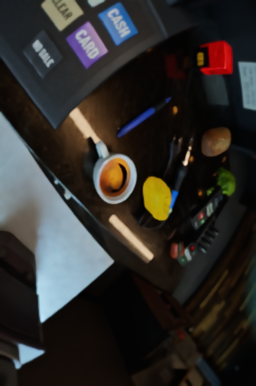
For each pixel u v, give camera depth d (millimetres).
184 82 272
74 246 398
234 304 3159
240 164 2705
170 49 227
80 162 232
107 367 917
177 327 1376
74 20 109
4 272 231
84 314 1305
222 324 3050
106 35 132
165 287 2715
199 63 248
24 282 283
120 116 237
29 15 83
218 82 324
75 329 1040
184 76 266
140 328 1268
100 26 124
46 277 382
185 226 736
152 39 149
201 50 235
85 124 214
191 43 240
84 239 407
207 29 240
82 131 216
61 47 123
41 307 409
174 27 145
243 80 316
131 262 1831
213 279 4002
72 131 208
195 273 3418
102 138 236
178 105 287
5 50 93
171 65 243
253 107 347
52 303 428
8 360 119
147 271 2113
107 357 1027
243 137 429
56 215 340
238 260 3778
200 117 333
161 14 129
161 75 242
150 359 1408
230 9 179
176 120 298
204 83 300
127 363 1077
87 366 791
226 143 355
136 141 270
